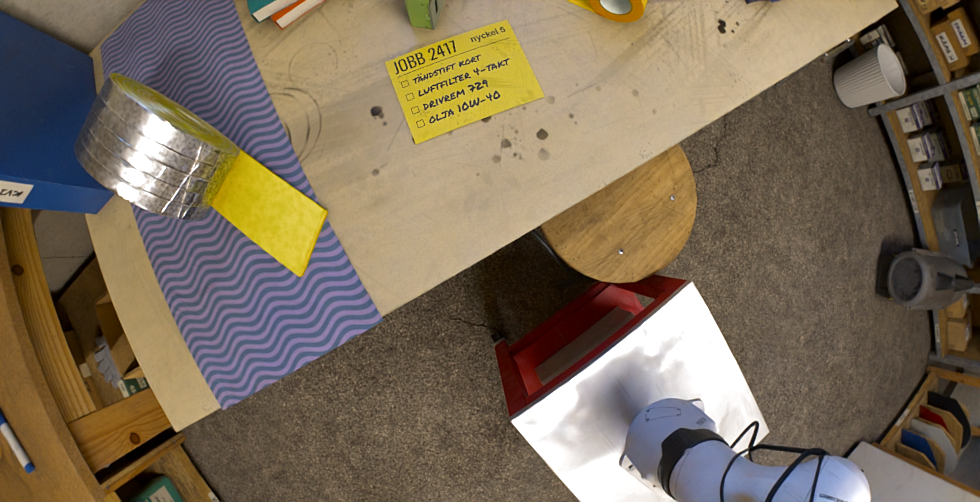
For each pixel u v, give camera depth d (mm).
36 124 243
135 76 375
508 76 399
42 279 299
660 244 680
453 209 395
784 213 1202
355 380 1119
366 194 391
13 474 205
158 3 377
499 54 399
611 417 589
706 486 376
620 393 591
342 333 385
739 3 420
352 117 392
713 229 1184
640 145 406
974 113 705
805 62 424
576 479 585
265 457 1094
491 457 1134
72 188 294
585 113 404
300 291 384
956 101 751
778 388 1191
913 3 746
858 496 222
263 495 1088
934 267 916
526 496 1137
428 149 395
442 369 1133
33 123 237
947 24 656
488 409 1137
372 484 1112
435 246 393
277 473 1094
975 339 1006
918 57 1045
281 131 386
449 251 394
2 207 251
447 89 396
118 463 931
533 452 1141
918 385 1253
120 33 373
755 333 1187
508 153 399
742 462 378
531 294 1150
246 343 379
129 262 373
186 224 377
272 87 387
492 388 1139
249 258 381
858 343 1219
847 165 1229
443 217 394
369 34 394
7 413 210
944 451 875
